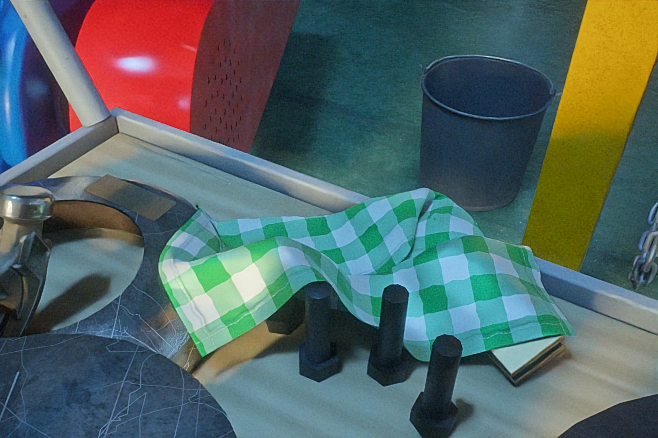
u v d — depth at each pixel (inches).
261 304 15.46
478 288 16.69
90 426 8.15
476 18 95.61
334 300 17.17
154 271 16.30
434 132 57.06
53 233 20.05
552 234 36.79
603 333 17.24
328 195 20.81
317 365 15.71
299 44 87.82
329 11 96.90
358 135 70.19
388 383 15.80
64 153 22.73
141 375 8.79
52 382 8.65
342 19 94.64
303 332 17.12
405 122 72.42
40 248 15.86
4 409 8.32
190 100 35.85
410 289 17.39
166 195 18.99
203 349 15.43
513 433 14.88
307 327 15.13
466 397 15.62
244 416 15.13
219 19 39.97
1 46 35.95
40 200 15.22
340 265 18.98
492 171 56.82
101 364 8.91
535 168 65.80
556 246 37.11
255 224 20.06
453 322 16.60
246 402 15.42
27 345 9.20
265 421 15.03
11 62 35.95
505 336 15.80
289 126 71.42
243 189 21.94
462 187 58.51
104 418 8.24
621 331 17.30
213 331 15.55
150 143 24.16
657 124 72.84
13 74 35.97
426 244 18.08
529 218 37.01
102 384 8.64
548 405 15.47
